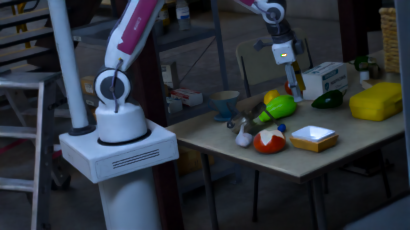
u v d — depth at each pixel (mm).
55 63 6778
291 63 2454
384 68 3374
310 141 2563
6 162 5297
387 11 3206
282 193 4184
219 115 3055
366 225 2642
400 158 4410
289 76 2470
